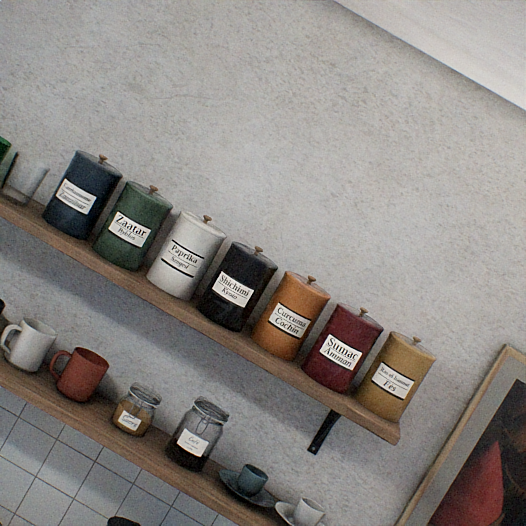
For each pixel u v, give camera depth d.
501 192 2.713
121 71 2.758
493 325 2.746
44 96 2.779
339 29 2.706
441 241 2.736
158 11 2.736
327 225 2.754
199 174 2.767
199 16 2.730
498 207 2.717
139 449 2.639
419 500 2.781
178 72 2.747
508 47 1.765
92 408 2.721
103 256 2.620
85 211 2.640
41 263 2.821
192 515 2.846
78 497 2.865
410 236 2.741
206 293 2.636
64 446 2.855
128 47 2.751
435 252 2.740
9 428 2.861
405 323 2.763
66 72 2.769
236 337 2.594
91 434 2.614
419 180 2.726
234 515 2.606
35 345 2.684
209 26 2.730
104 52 2.757
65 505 2.869
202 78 2.744
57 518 2.874
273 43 2.722
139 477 2.847
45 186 2.801
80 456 2.854
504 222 2.720
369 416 2.574
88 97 2.771
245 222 2.770
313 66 2.720
